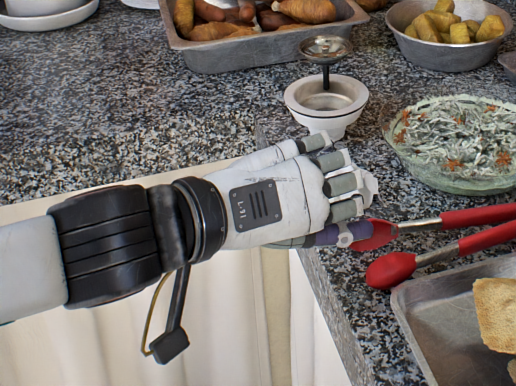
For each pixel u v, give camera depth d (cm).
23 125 93.6
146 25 124.7
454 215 73.6
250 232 54.9
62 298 45.7
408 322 63.3
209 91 102.8
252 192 55.4
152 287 107.3
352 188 61.1
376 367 59.1
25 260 44.6
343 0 119.8
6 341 104.7
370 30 123.9
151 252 49.1
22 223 45.4
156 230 50.8
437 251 68.7
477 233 70.8
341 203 59.9
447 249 69.1
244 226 54.6
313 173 57.7
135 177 95.8
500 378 58.0
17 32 121.3
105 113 96.7
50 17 119.4
